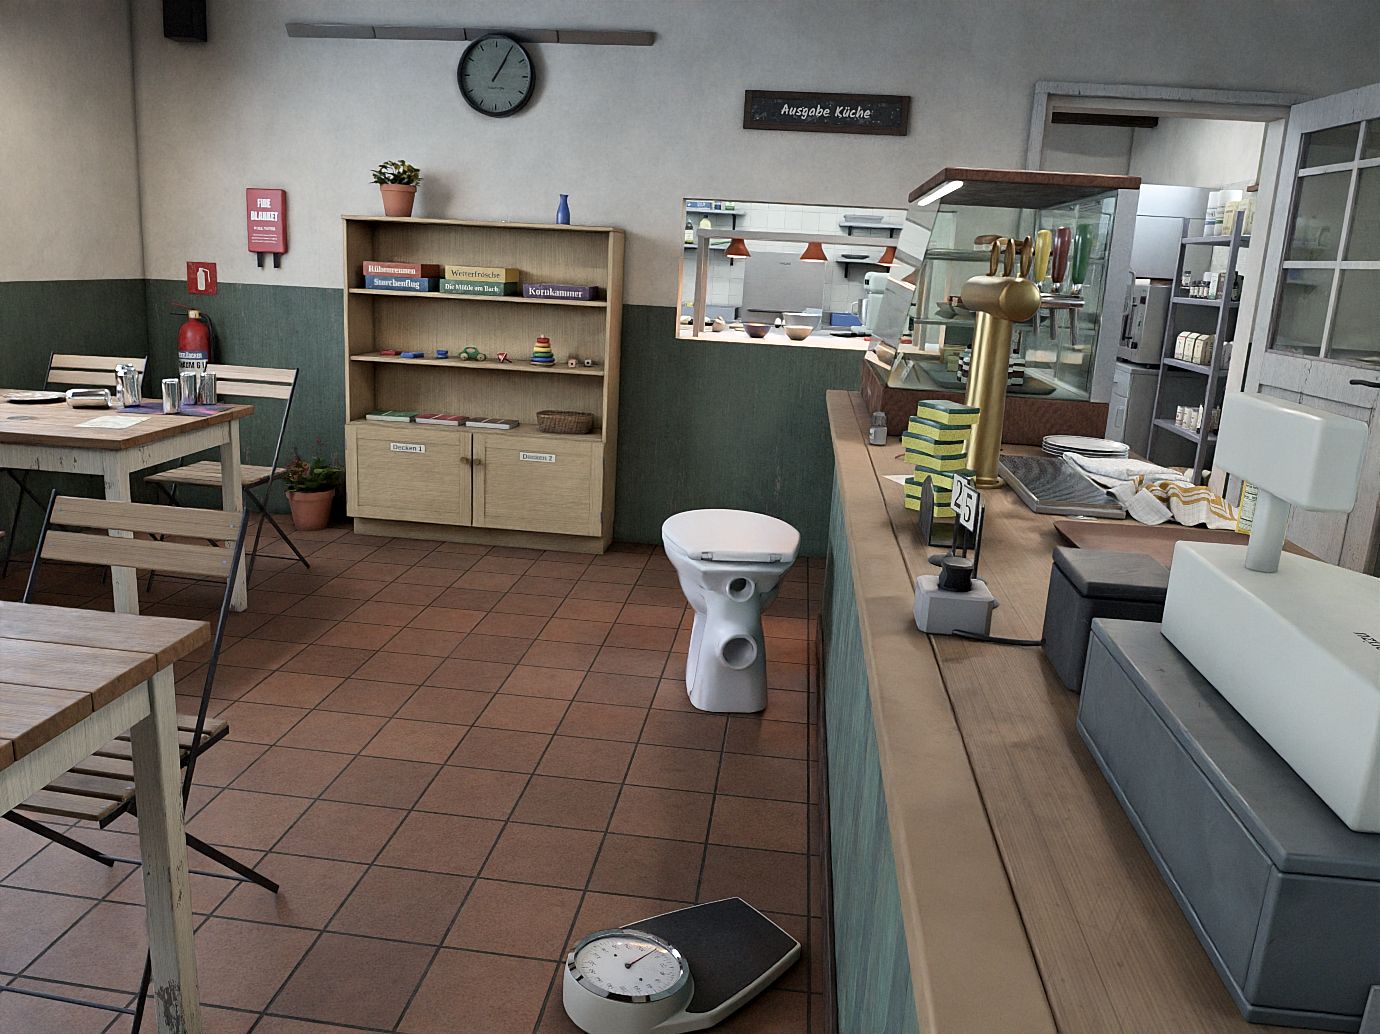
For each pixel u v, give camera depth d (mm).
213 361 4932
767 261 8486
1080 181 2446
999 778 862
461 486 4685
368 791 2582
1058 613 1094
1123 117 8001
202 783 2572
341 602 3936
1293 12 4148
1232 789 628
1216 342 5418
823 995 1917
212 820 2410
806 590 4390
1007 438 2602
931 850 748
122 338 4845
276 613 3781
